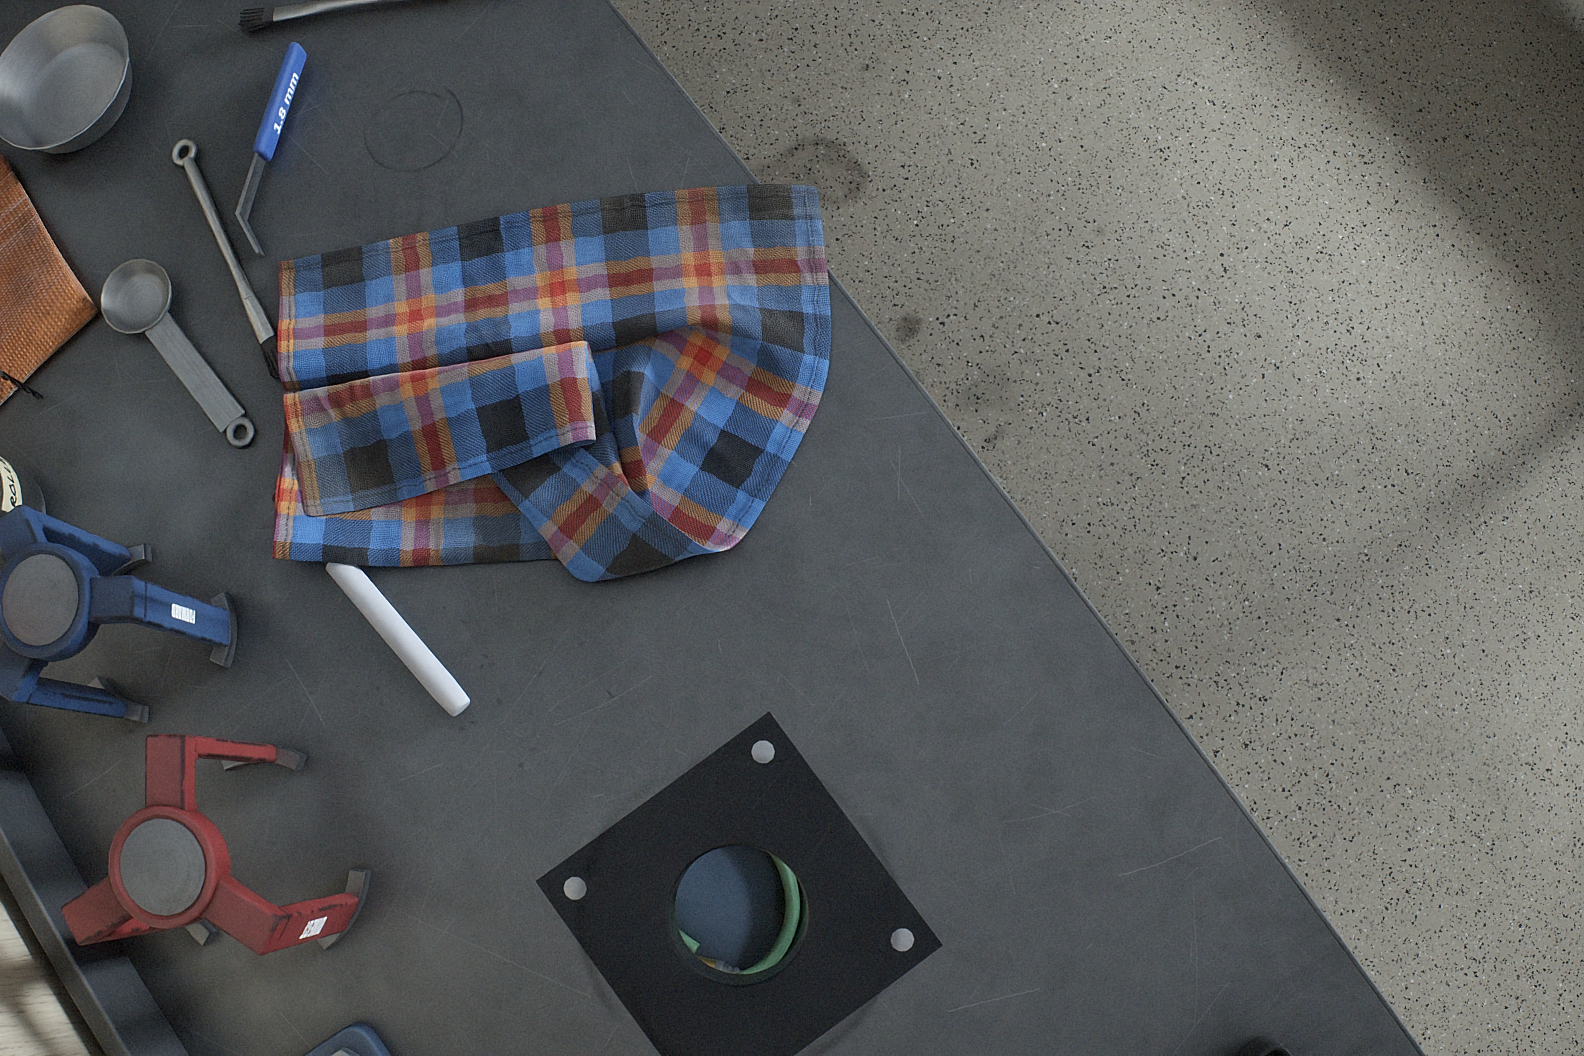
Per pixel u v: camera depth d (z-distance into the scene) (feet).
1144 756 1.891
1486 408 5.023
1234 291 5.125
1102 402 5.020
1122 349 5.068
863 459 1.989
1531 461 4.974
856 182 5.221
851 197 5.206
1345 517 4.922
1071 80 5.331
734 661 1.922
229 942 1.824
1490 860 4.622
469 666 1.919
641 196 2.078
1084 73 5.339
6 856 1.688
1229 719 4.752
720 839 1.865
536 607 1.939
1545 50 5.411
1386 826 4.657
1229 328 5.090
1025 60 5.351
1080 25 5.392
